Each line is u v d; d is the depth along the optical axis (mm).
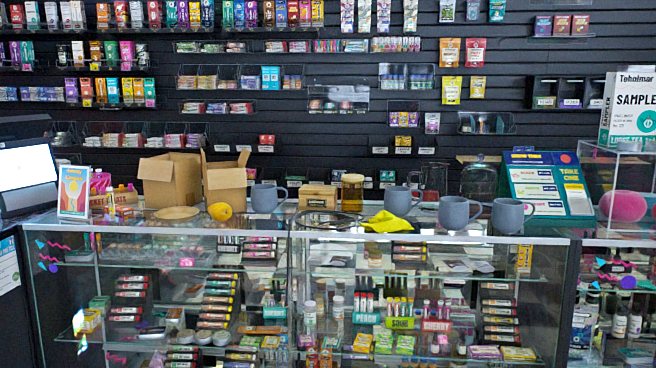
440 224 1494
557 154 1649
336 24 2971
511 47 2911
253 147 3027
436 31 2929
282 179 3133
